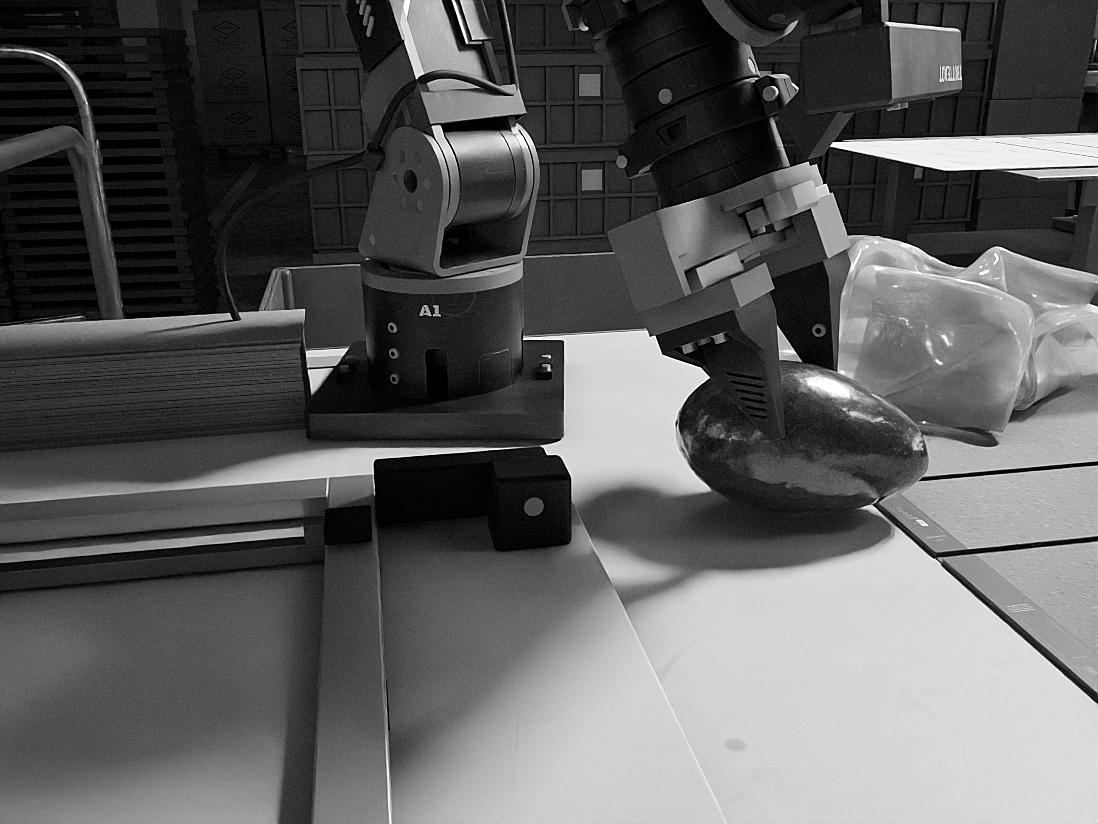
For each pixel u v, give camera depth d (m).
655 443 0.539
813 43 0.338
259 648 0.338
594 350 0.703
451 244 0.578
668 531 0.442
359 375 0.602
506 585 0.376
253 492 0.429
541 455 0.422
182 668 0.328
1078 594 0.384
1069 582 0.392
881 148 1.193
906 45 0.345
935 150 1.165
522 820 0.262
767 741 0.309
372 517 0.405
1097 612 0.372
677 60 0.401
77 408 0.536
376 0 0.514
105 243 1.279
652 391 0.619
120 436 0.546
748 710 0.323
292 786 0.275
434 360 0.573
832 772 0.295
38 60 2.516
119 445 0.544
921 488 0.476
